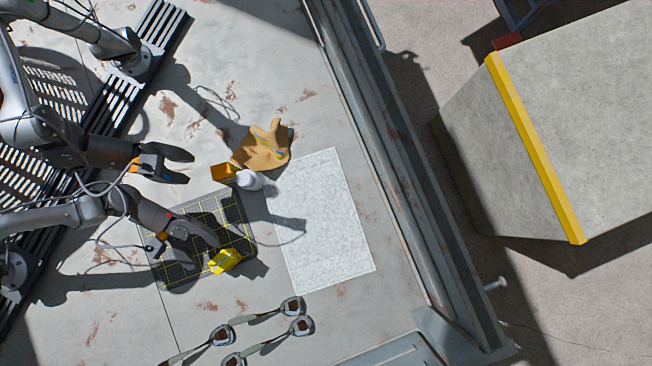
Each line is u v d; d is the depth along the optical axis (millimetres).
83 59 1096
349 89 948
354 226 1030
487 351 641
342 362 977
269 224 1036
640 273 1775
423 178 677
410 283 1015
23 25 1110
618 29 1107
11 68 571
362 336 999
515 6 1942
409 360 831
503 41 1734
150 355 995
